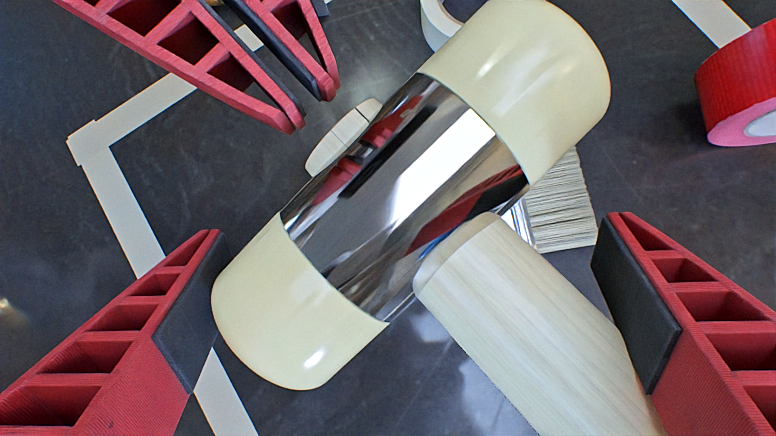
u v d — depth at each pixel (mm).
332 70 78
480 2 420
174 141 430
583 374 80
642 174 370
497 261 84
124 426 68
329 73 78
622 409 79
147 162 429
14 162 448
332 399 364
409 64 416
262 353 81
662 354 70
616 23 399
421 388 358
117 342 74
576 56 74
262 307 80
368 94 415
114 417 66
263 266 82
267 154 415
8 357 407
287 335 80
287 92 76
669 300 69
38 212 433
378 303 82
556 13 75
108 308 81
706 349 61
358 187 79
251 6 74
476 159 76
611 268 88
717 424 58
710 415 60
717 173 362
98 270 413
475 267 84
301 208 83
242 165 416
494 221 87
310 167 94
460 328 87
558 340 81
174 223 413
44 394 69
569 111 77
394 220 77
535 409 84
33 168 444
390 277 80
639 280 77
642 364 77
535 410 84
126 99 447
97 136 442
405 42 421
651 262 77
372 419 357
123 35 72
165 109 439
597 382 80
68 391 68
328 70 77
